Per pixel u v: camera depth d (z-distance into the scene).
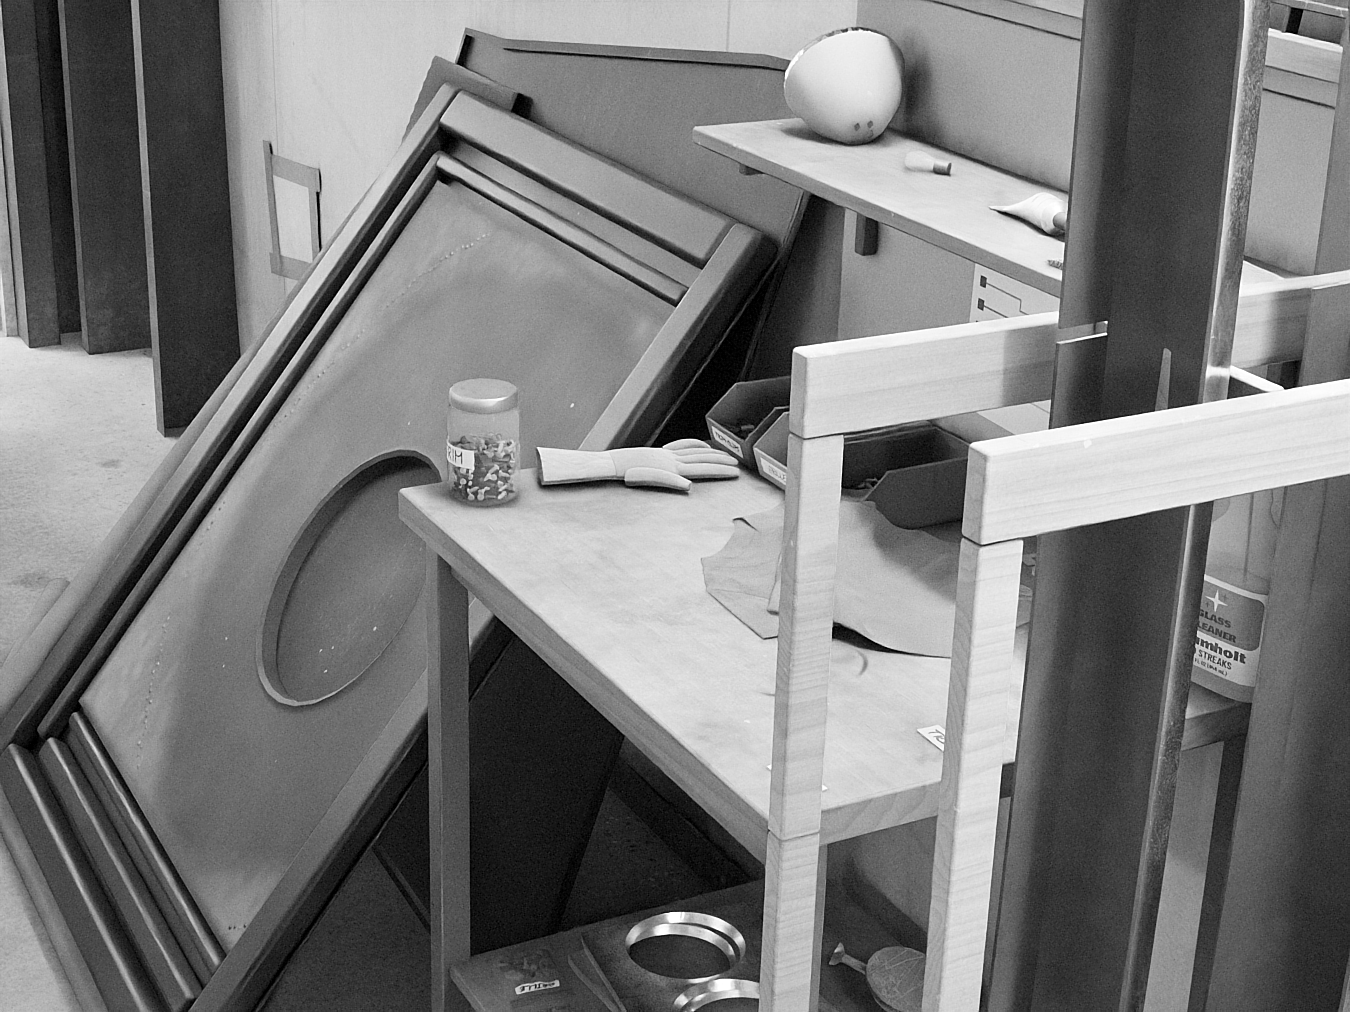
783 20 2.907
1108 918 1.917
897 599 2.317
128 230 5.802
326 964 3.241
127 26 5.620
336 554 3.224
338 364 3.460
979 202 2.294
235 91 5.051
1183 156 1.685
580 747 3.055
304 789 2.940
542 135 3.300
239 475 3.518
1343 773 2.017
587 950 2.792
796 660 1.786
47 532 4.728
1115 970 1.917
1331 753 2.026
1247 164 1.595
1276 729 2.021
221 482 3.550
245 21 4.902
